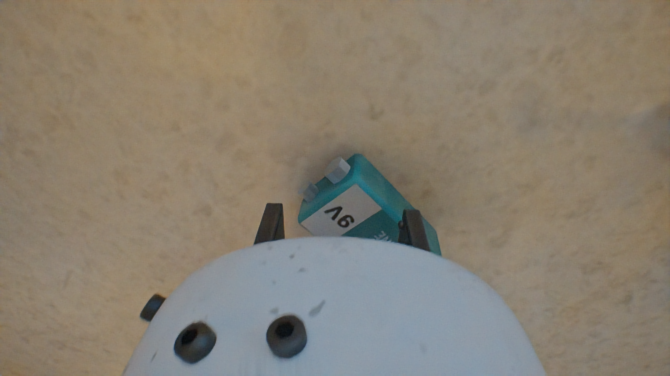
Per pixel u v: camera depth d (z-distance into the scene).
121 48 0.100
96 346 0.192
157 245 0.144
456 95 0.099
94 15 0.096
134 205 0.133
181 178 0.124
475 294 0.057
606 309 0.142
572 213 0.118
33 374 0.217
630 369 0.163
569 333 0.153
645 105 0.097
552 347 0.159
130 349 0.191
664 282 0.132
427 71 0.096
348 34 0.093
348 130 0.108
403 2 0.088
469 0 0.086
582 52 0.091
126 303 0.168
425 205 0.121
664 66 0.091
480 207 0.120
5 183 0.132
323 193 0.106
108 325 0.180
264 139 0.112
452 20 0.089
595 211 0.117
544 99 0.098
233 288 0.053
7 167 0.128
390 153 0.111
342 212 0.103
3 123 0.117
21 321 0.184
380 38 0.093
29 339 0.194
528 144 0.106
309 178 0.119
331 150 0.113
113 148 0.119
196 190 0.126
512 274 0.136
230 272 0.057
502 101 0.099
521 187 0.114
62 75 0.106
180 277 0.154
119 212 0.135
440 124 0.105
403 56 0.095
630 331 0.149
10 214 0.141
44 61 0.104
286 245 0.061
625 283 0.134
